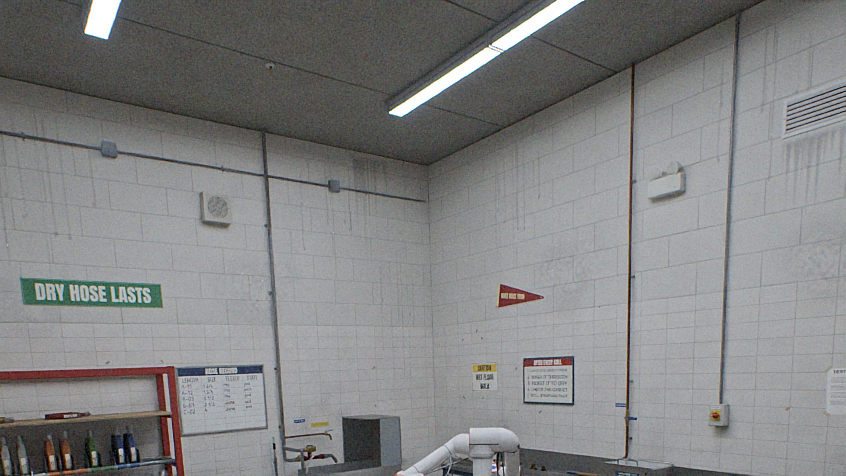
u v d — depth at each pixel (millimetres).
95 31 3565
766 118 3709
